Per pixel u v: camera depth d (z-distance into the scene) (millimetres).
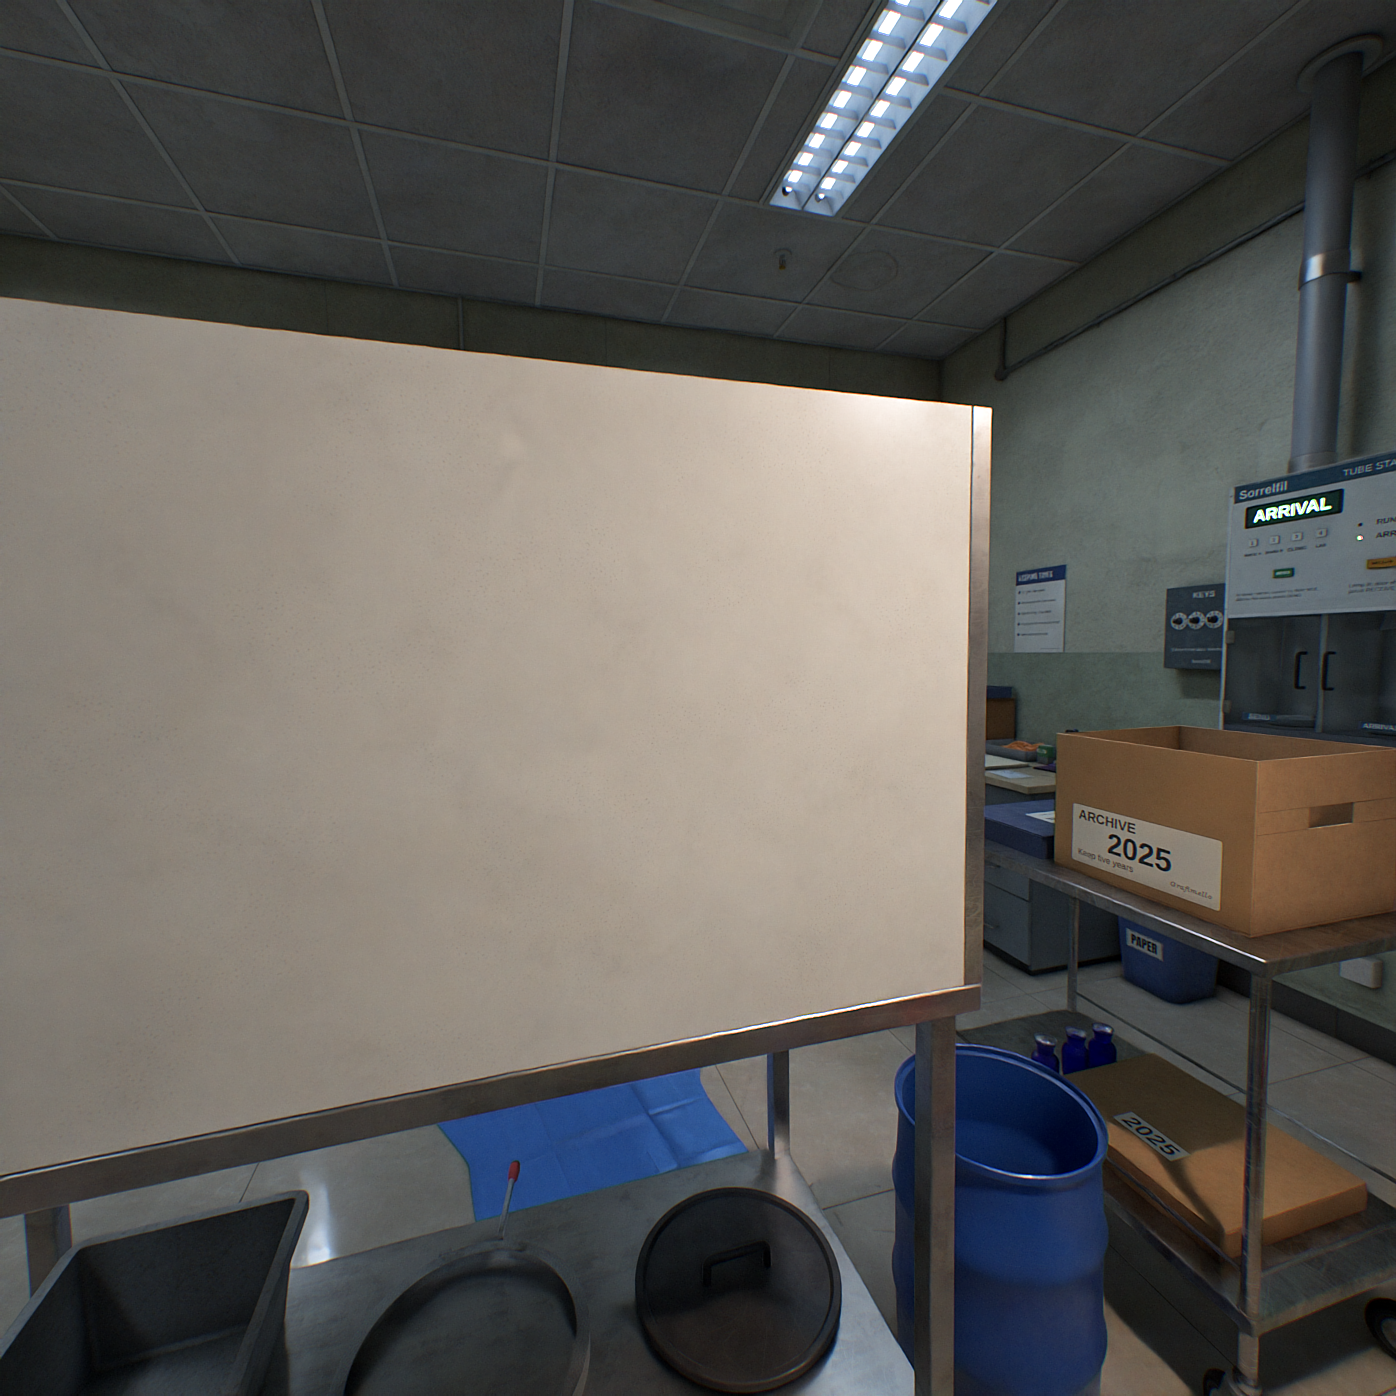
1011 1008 2300
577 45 1806
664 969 667
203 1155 557
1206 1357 1183
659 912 662
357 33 1766
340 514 556
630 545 628
